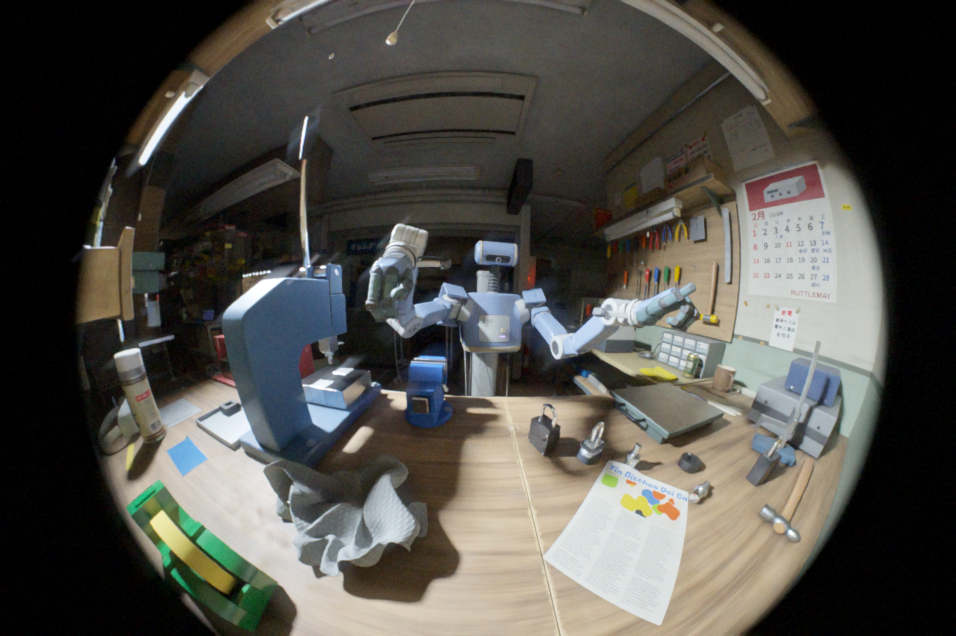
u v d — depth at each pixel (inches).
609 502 7.57
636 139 33.94
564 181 69.53
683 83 12.86
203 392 10.82
